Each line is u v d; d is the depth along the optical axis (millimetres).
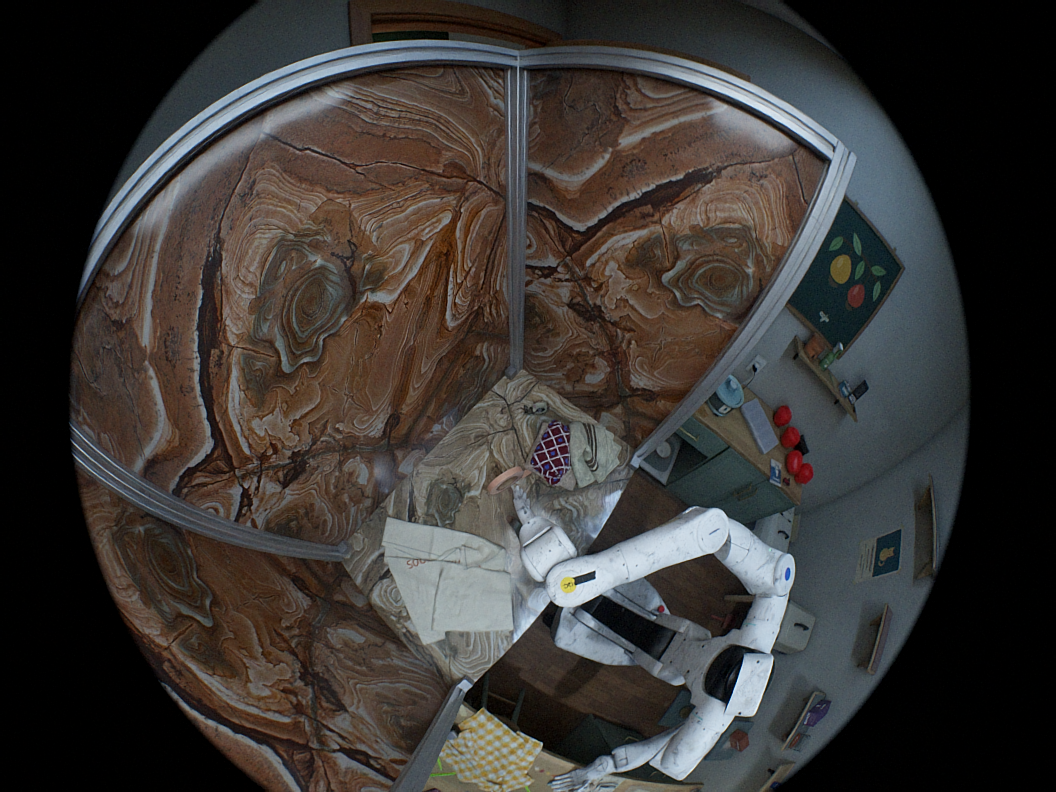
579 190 454
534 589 682
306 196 219
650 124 262
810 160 102
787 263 229
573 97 295
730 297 378
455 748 331
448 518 801
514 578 702
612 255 518
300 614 313
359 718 174
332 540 646
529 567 405
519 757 314
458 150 366
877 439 402
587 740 565
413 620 601
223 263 158
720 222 305
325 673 224
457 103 286
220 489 250
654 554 369
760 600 277
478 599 653
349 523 694
